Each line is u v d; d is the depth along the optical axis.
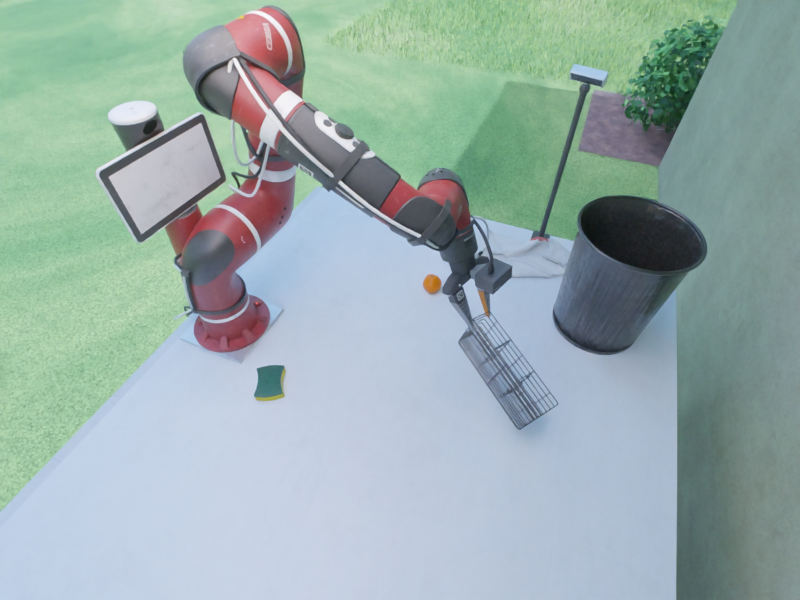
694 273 2.008
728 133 2.093
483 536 0.856
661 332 1.205
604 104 4.219
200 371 1.112
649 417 1.031
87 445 0.976
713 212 1.994
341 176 0.643
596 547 0.842
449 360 1.140
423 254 1.419
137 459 0.955
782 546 0.964
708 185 2.165
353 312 1.250
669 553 0.834
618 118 4.015
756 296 1.405
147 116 0.743
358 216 1.555
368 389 1.080
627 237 1.146
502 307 1.265
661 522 0.873
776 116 1.630
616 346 1.121
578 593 0.791
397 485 0.923
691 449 1.531
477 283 0.851
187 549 0.836
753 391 1.264
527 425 1.017
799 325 1.144
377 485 0.922
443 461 0.958
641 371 1.118
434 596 0.788
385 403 1.054
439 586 0.798
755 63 1.995
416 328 1.211
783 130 1.544
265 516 0.879
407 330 1.206
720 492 1.273
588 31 5.694
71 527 0.859
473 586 0.798
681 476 1.543
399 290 1.309
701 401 1.567
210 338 1.158
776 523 1.005
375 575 0.810
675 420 1.025
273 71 0.647
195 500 0.898
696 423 1.554
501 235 1.466
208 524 0.867
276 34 0.673
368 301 1.279
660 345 1.175
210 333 1.143
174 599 0.780
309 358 1.142
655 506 0.894
